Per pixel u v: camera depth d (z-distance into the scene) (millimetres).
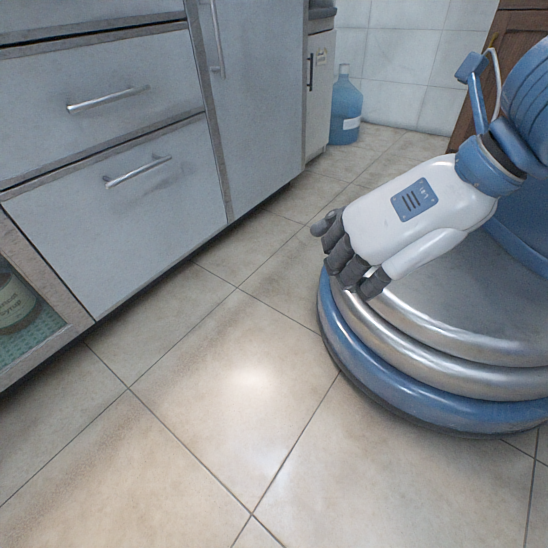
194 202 863
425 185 294
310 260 1013
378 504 536
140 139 659
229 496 555
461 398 537
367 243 328
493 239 627
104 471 594
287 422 644
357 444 607
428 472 567
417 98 1694
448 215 280
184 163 781
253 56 822
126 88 594
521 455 578
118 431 647
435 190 287
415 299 521
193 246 933
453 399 536
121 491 569
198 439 628
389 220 315
